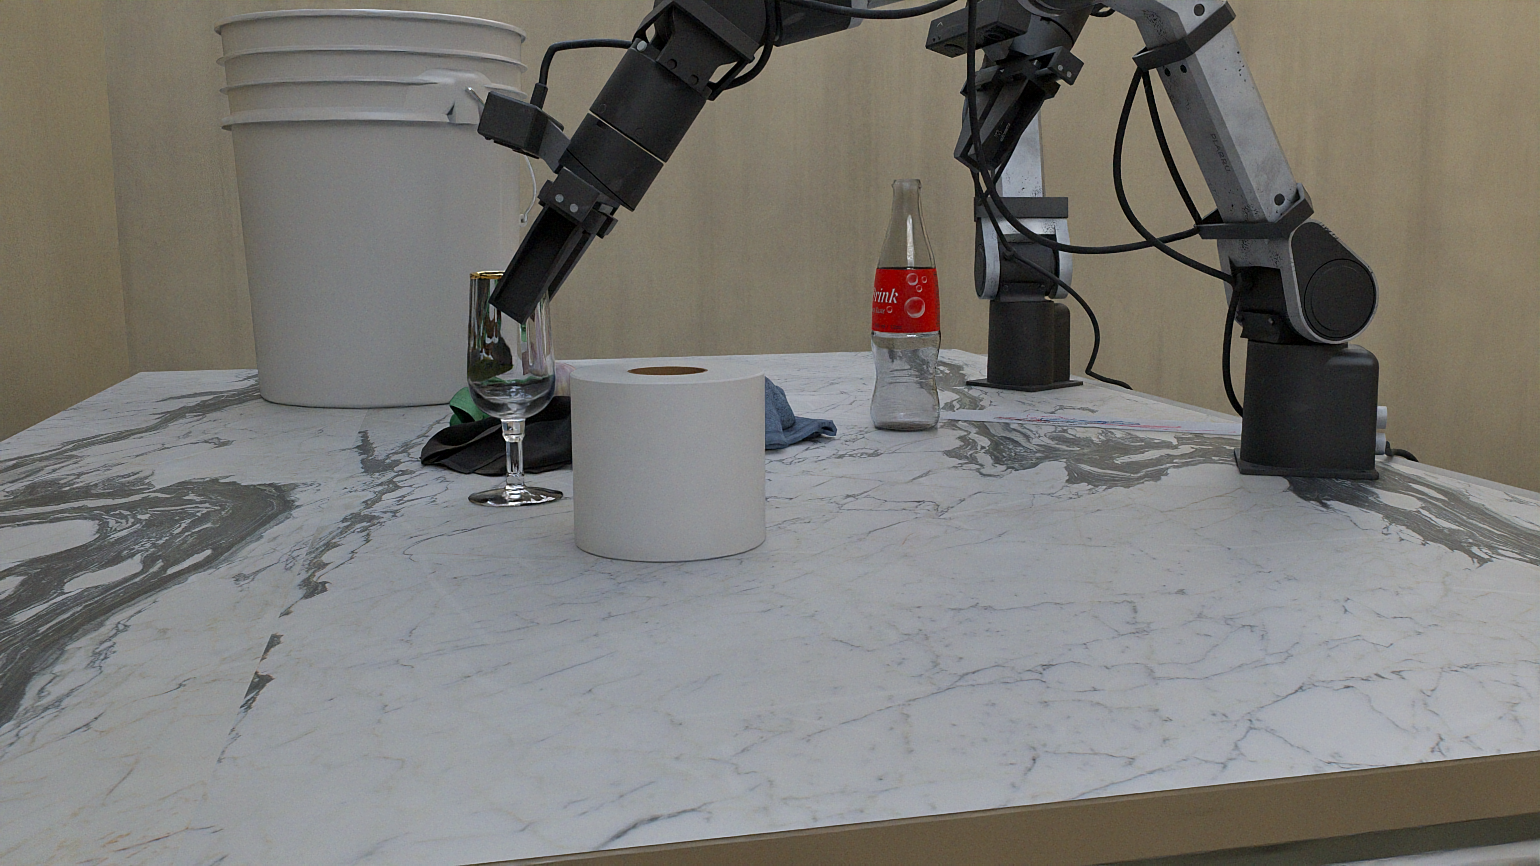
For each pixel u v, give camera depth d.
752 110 3.443
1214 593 0.662
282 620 0.626
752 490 0.748
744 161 3.458
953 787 0.440
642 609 0.641
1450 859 0.490
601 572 0.708
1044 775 0.449
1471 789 0.464
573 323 3.426
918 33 3.505
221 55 3.162
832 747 0.473
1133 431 1.156
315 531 0.804
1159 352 3.783
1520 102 3.908
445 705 0.516
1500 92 3.890
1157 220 3.723
